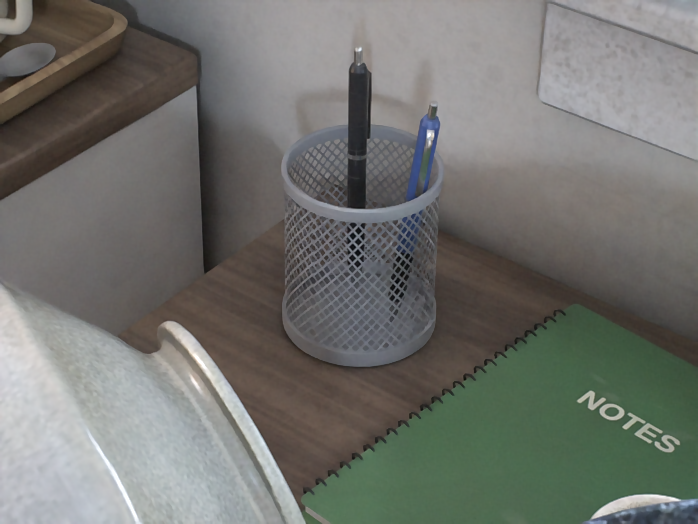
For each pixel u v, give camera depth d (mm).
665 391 859
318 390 873
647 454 821
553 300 938
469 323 920
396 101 998
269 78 1056
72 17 1061
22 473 536
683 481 806
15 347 562
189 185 1102
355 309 923
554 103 906
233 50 1064
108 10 1047
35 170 969
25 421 544
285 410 860
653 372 871
